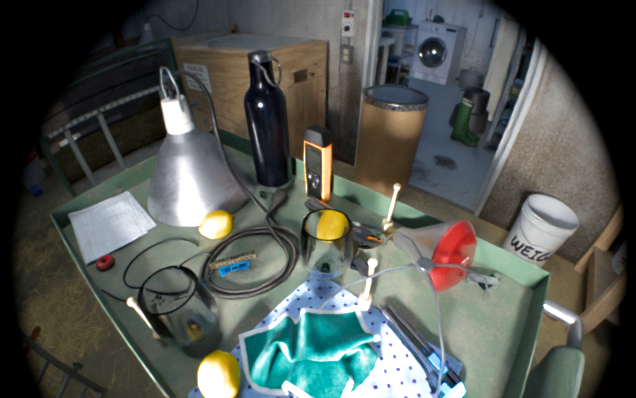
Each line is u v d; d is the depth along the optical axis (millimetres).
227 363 324
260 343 388
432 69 3936
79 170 2216
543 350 1174
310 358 345
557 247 1309
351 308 426
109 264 482
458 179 2138
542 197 1401
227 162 509
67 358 1143
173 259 502
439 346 387
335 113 2053
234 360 336
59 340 1202
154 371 341
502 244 1603
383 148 1665
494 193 1644
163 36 2753
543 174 1387
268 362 350
